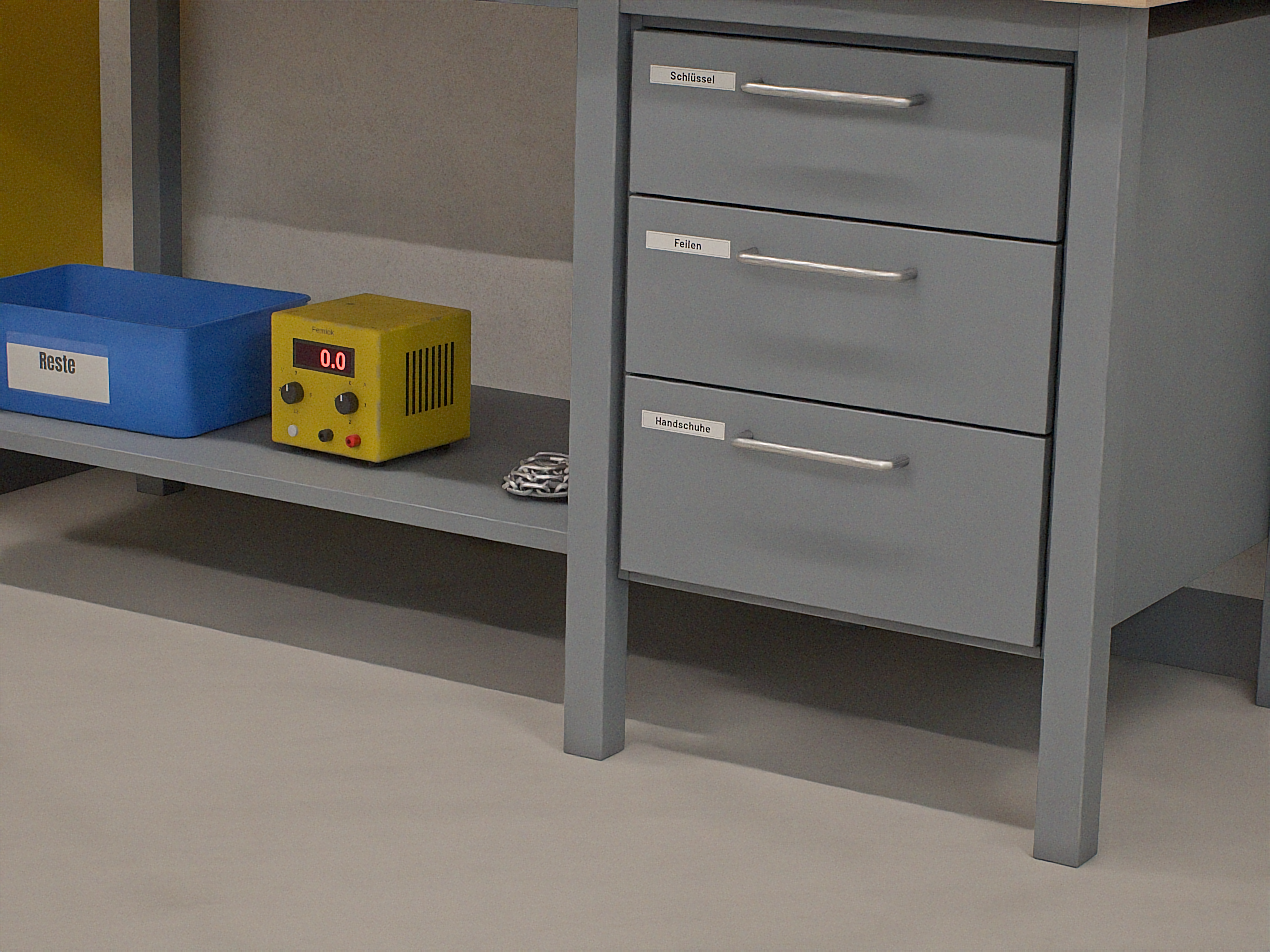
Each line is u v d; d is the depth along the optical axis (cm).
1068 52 304.3
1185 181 329.1
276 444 389.3
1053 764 317.1
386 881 310.2
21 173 445.8
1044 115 304.9
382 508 364.9
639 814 330.4
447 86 425.6
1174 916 306.2
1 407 403.4
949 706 368.1
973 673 380.8
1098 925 303.5
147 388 390.8
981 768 347.1
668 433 334.4
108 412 394.8
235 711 360.2
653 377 335.1
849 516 324.8
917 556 321.5
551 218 420.9
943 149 311.3
